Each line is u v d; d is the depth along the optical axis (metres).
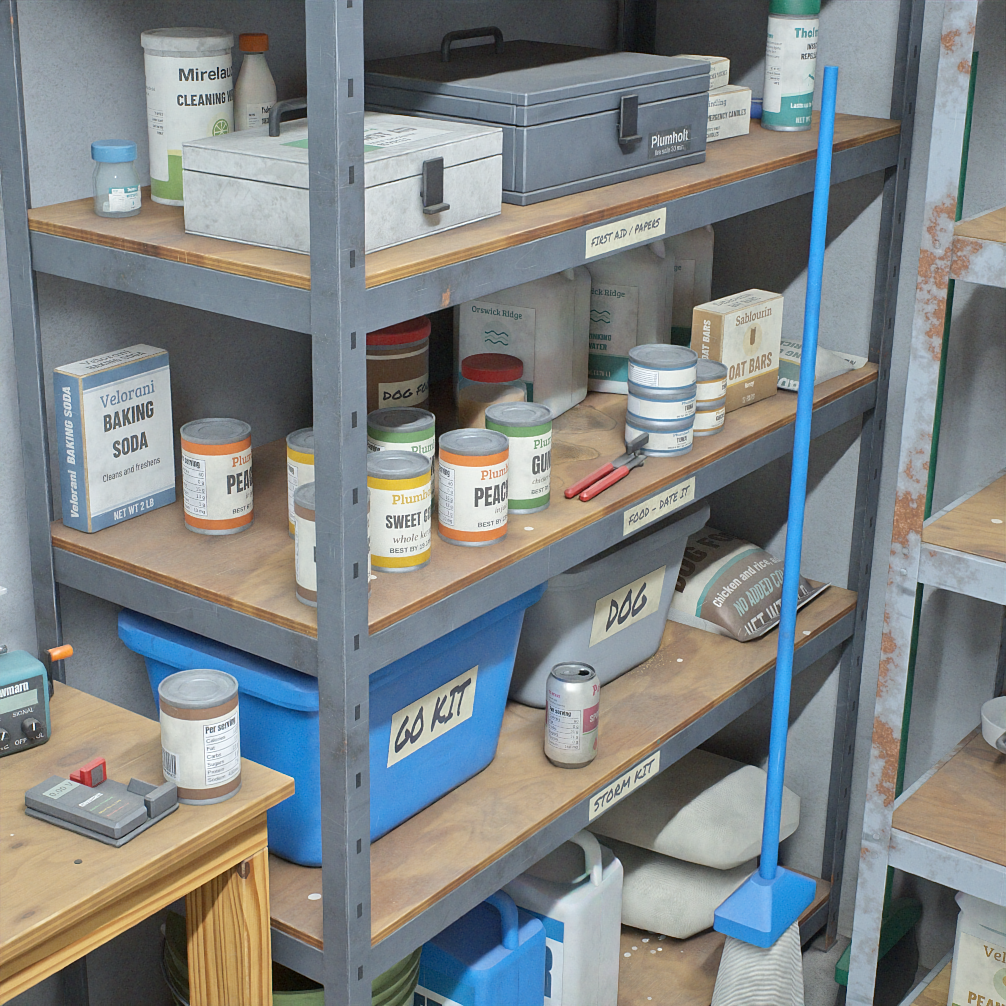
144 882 1.778
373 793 2.098
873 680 2.913
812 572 2.925
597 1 2.805
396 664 2.011
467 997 2.385
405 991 2.231
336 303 1.696
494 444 2.029
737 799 2.836
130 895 1.766
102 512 2.057
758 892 2.572
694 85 2.217
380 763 2.089
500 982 2.393
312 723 1.986
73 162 2.065
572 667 2.315
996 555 2.254
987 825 2.445
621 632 2.505
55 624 2.084
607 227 2.029
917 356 2.212
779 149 2.368
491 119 2.008
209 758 1.811
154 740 1.949
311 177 1.671
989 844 2.400
